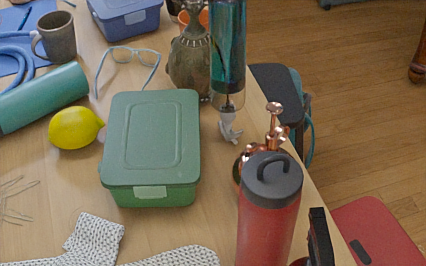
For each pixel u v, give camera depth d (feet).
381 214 3.665
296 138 4.515
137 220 2.589
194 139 2.638
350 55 8.497
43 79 3.023
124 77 3.391
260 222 1.927
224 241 2.496
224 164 2.846
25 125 3.088
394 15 9.455
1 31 3.851
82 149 2.939
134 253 2.450
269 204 1.840
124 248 2.470
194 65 2.913
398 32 9.031
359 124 7.318
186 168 2.503
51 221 2.581
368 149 6.970
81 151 2.928
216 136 2.996
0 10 4.094
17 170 2.828
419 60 7.596
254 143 2.338
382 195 6.399
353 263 2.382
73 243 2.455
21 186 2.698
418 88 7.894
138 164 2.525
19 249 2.454
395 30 9.076
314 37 8.858
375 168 6.724
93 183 2.760
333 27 9.094
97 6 3.589
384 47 8.677
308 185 2.731
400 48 8.668
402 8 9.662
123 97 2.875
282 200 1.826
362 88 7.884
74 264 2.313
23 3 4.142
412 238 5.911
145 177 2.466
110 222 2.485
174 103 2.825
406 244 3.467
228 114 2.796
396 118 7.401
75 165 2.853
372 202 3.746
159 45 3.637
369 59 8.420
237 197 2.685
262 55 8.483
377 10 9.565
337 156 6.890
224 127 2.908
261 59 8.405
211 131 3.025
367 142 7.064
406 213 6.181
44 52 3.610
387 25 9.189
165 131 2.682
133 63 3.496
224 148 2.929
